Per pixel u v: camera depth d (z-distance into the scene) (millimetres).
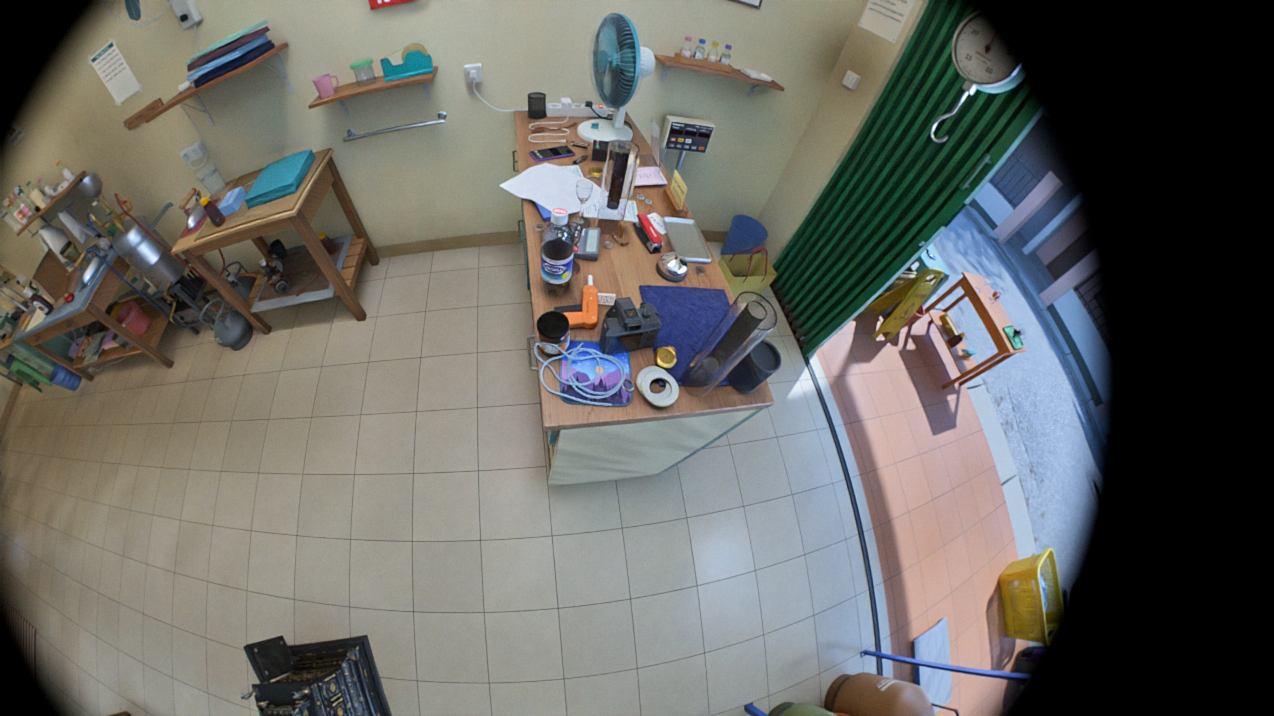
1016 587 783
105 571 1090
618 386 683
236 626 1095
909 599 1043
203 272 1283
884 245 1046
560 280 747
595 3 901
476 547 1324
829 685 935
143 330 1579
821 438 1484
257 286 1701
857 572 1161
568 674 1087
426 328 1807
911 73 631
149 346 1544
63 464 1366
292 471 1455
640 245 881
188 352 1795
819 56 936
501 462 1485
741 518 1338
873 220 1075
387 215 1785
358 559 1288
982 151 487
